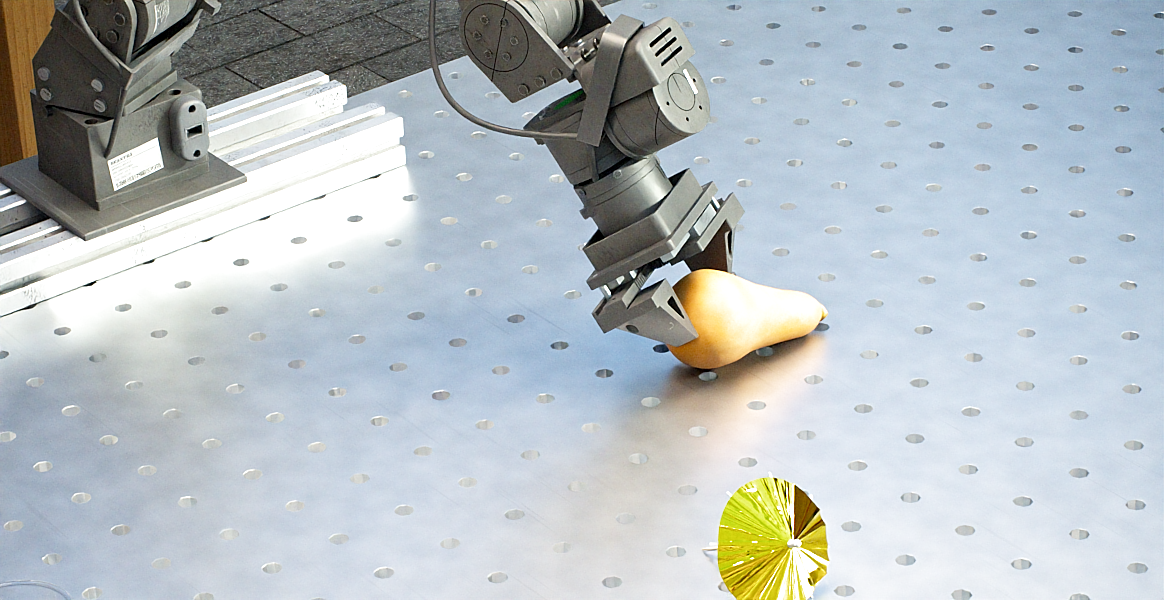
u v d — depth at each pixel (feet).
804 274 7.564
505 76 6.998
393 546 6.649
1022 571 6.465
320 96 8.221
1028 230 7.702
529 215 7.882
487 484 6.838
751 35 8.725
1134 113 8.219
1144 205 7.786
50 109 7.690
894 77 8.461
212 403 7.178
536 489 6.813
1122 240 7.674
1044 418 6.964
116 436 7.074
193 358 7.361
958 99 8.332
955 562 6.504
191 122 7.699
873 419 6.993
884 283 7.510
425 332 7.409
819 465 6.843
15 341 7.460
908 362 7.195
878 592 6.426
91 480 6.921
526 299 7.521
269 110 8.152
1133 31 8.646
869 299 7.448
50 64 7.610
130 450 7.021
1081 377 7.105
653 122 6.878
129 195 7.709
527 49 6.935
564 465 6.889
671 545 6.606
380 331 7.422
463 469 6.894
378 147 8.098
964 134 8.157
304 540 6.683
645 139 6.922
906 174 7.981
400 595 6.494
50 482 6.922
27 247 7.574
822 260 7.619
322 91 8.234
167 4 7.485
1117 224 7.709
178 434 7.070
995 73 8.456
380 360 7.308
